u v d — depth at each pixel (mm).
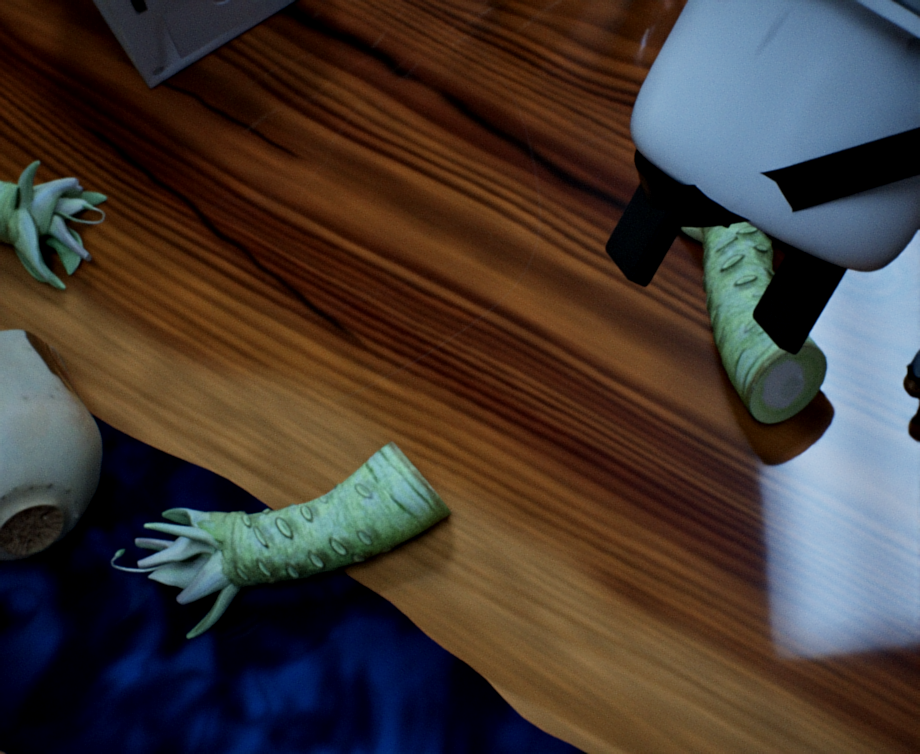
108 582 740
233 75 877
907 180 419
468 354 757
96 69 903
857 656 646
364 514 696
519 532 707
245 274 809
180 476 759
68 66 910
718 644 662
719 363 725
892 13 387
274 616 713
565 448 722
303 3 892
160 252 828
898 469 682
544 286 766
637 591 682
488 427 736
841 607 658
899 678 638
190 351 793
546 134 810
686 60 413
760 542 680
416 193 809
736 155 410
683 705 653
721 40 408
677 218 425
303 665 699
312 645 702
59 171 871
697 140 412
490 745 663
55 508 720
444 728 671
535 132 812
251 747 685
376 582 710
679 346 734
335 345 776
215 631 716
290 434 757
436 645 690
